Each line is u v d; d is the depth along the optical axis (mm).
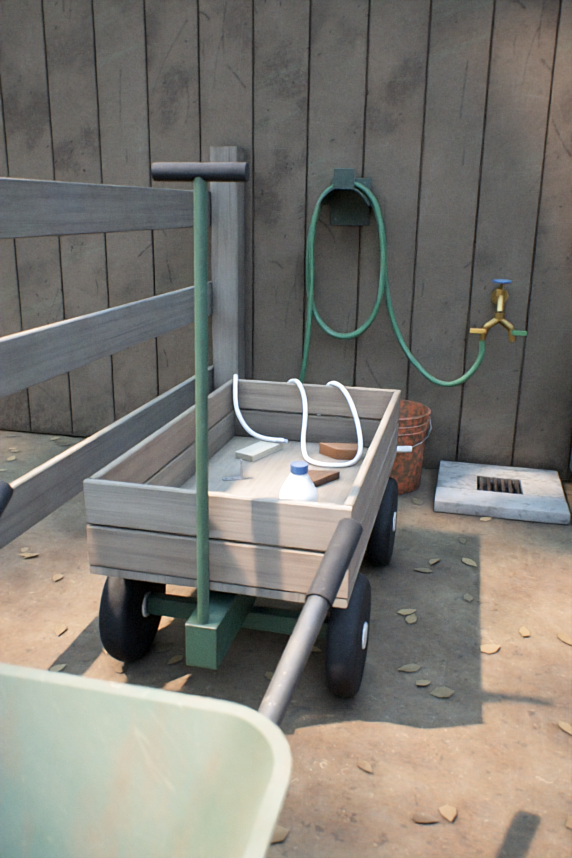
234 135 2689
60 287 3020
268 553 1332
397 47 2483
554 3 2342
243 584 1362
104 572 1429
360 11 2480
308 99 2605
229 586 1370
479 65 2439
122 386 3075
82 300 3012
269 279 2803
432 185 2575
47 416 3201
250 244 2784
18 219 1562
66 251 2970
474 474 2680
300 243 2738
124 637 1518
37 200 1624
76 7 2699
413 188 2592
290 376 2888
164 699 608
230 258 2712
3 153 2920
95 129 2806
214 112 2684
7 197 1520
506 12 2380
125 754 610
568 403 2665
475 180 2537
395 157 2578
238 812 563
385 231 2654
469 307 2671
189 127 2720
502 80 2435
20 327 3114
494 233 2569
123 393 3083
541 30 2370
